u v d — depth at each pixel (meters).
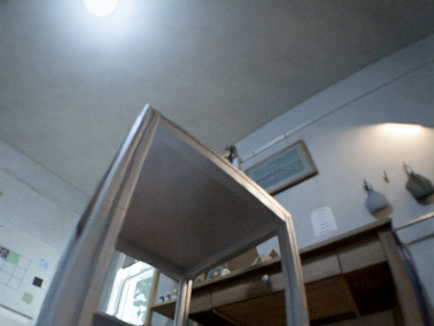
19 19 1.562
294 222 1.545
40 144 2.967
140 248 0.984
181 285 1.057
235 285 1.003
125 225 0.872
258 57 1.757
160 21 1.617
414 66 1.057
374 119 1.290
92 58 1.967
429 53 0.962
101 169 3.266
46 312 0.687
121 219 0.326
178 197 0.720
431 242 0.801
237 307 1.023
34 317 2.620
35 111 2.527
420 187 0.877
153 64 1.988
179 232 0.861
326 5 1.180
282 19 1.405
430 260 0.783
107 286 3.357
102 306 3.179
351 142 1.400
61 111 2.524
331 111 1.650
